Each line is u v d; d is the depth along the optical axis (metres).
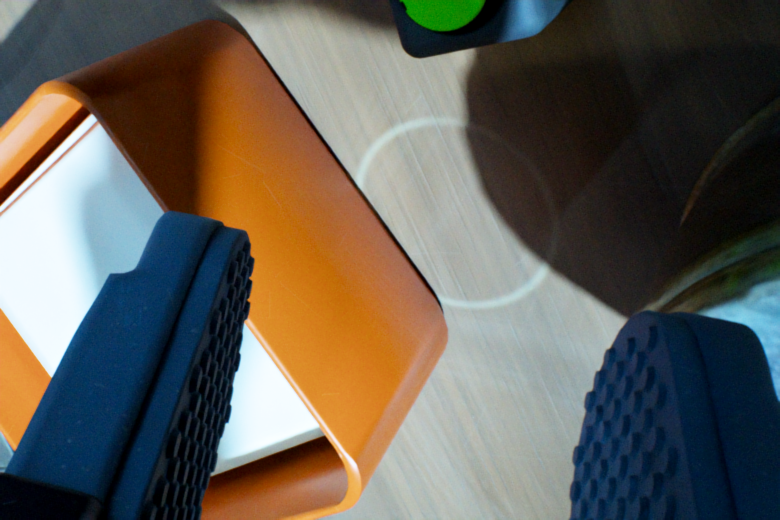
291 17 0.264
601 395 0.120
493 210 0.254
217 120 0.246
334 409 0.226
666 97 0.217
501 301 0.265
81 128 0.258
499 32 0.198
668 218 0.229
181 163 0.230
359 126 0.267
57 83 0.225
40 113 0.244
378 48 0.253
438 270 0.273
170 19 0.289
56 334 0.306
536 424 0.276
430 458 0.306
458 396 0.288
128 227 0.263
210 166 0.236
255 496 0.273
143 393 0.092
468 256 0.265
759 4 0.199
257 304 0.225
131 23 0.299
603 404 0.119
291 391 0.254
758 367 0.099
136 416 0.090
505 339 0.270
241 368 0.262
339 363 0.234
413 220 0.270
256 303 0.225
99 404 0.091
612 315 0.248
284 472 0.274
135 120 0.227
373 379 0.240
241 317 0.127
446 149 0.254
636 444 0.104
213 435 0.124
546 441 0.277
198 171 0.233
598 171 0.233
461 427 0.293
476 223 0.259
